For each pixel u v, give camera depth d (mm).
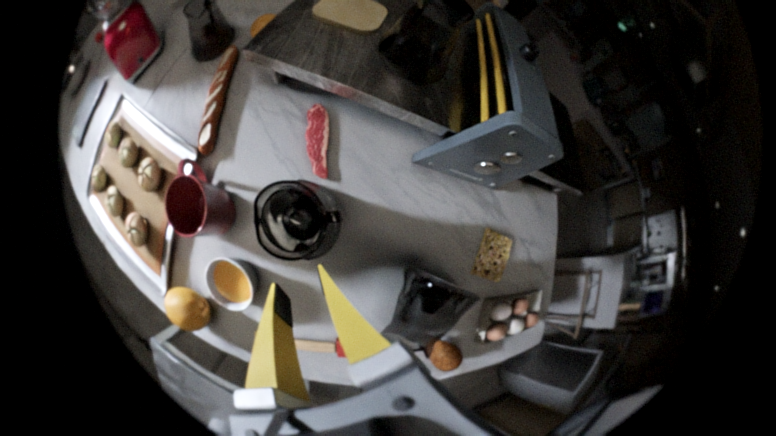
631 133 3686
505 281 366
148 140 155
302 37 259
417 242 333
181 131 209
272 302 81
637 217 2224
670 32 833
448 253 346
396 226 331
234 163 251
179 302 76
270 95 320
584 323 676
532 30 3739
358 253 287
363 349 52
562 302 970
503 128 234
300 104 341
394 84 293
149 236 105
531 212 481
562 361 587
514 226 437
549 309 1032
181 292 92
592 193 2596
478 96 367
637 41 2715
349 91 268
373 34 320
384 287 277
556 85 1465
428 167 393
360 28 297
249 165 263
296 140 315
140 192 118
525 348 296
